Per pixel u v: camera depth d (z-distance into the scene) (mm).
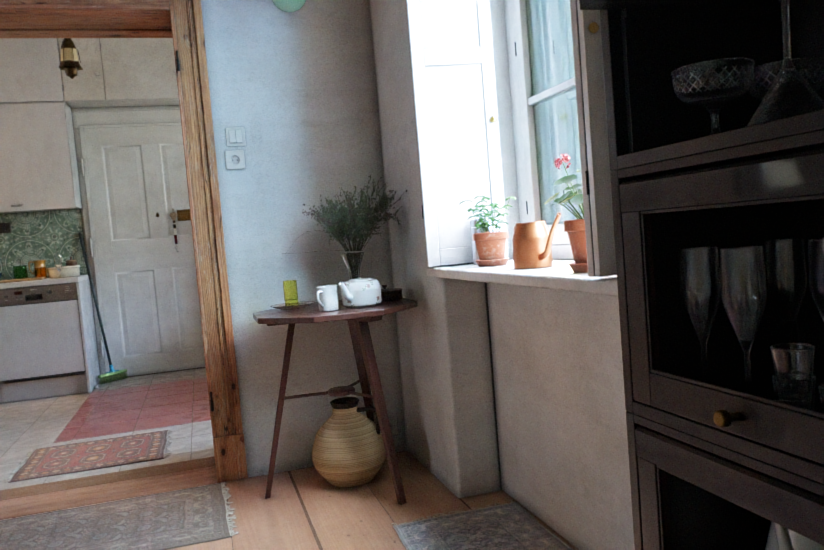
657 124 1000
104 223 6081
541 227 2100
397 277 3315
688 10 992
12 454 3946
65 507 3012
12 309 5418
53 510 2993
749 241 1050
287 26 3224
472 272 2270
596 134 1507
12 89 5590
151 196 6180
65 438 4209
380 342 3395
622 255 993
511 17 2691
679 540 1034
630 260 976
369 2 3325
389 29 3055
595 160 1508
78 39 5710
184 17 3081
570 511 2276
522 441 2583
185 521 2736
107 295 6107
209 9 3128
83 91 5733
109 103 5934
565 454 2272
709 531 1048
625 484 1951
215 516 2763
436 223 2638
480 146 2655
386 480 3031
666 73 1001
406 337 3265
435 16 2608
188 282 6293
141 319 6194
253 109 3195
